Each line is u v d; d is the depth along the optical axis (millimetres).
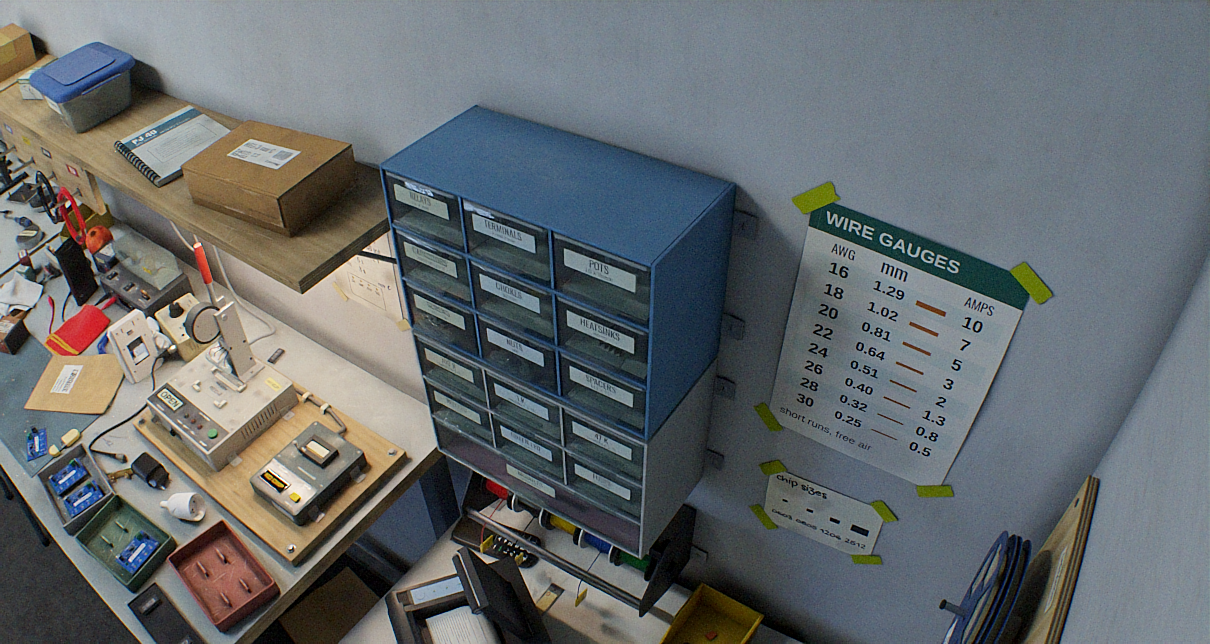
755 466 965
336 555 1097
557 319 772
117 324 1252
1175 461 435
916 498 845
